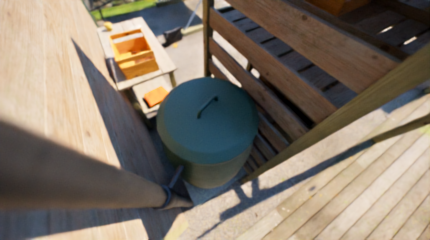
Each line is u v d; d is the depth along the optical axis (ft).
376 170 5.546
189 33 10.002
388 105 7.113
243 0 1.862
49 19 2.016
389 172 5.511
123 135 2.686
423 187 5.252
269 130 2.582
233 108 2.000
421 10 2.523
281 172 5.495
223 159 1.730
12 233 0.617
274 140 2.582
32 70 1.207
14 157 0.321
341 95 1.721
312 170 5.537
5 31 1.128
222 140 1.774
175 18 11.266
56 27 2.116
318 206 4.937
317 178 5.391
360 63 1.155
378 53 1.049
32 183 0.364
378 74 1.094
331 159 5.754
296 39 1.502
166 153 2.294
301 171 5.517
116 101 3.404
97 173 0.571
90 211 1.082
